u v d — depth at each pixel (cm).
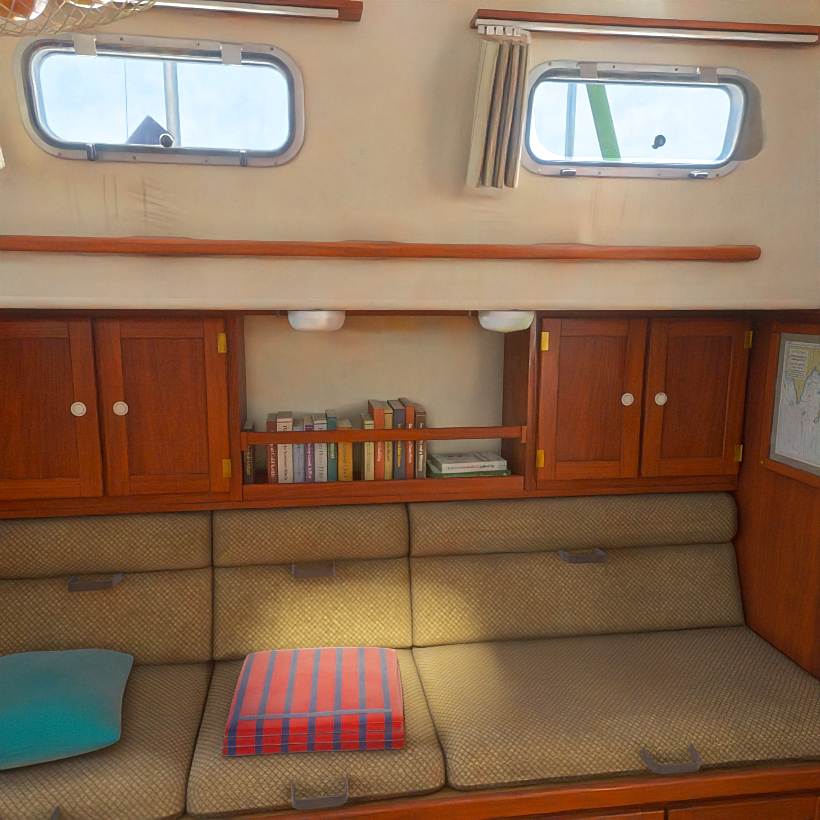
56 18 116.4
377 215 134.3
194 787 134.3
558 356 181.5
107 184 125.9
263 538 174.7
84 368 165.1
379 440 180.6
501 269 141.5
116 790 132.3
